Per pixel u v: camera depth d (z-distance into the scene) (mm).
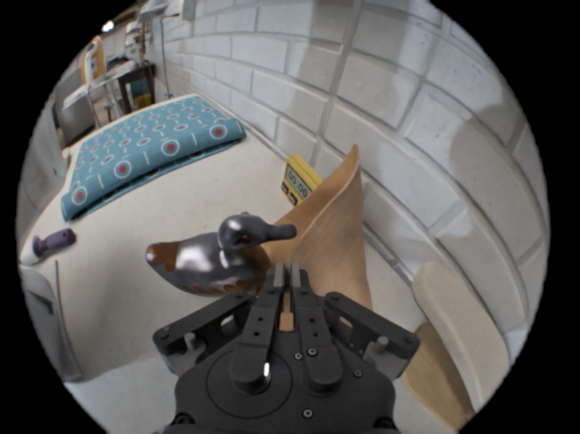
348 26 143
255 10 209
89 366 110
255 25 239
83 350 119
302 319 78
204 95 583
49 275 140
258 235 132
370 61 160
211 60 420
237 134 363
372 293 232
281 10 180
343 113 231
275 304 96
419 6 53
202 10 299
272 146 410
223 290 161
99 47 214
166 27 579
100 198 250
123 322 162
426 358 169
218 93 488
